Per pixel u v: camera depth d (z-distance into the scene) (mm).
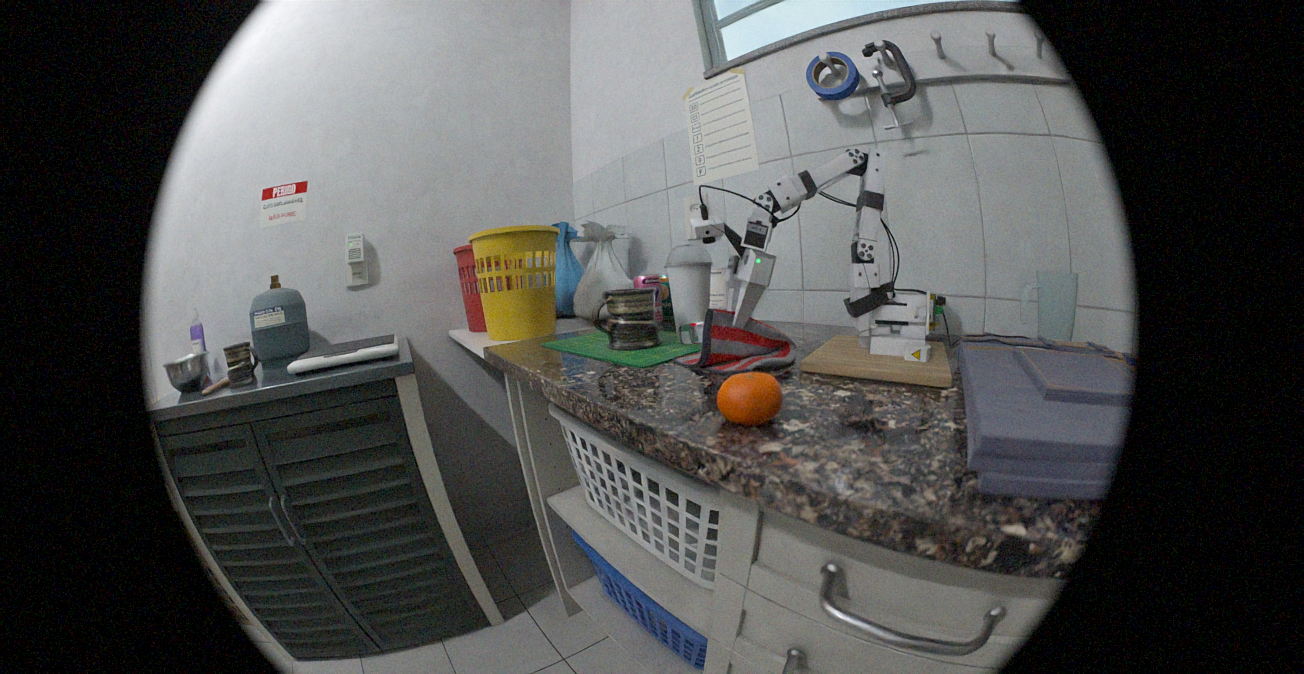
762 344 444
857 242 359
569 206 1392
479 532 1201
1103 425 51
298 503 444
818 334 583
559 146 1330
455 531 712
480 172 1137
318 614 396
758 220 387
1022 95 220
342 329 870
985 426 118
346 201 831
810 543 219
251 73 380
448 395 1132
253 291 623
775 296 772
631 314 556
